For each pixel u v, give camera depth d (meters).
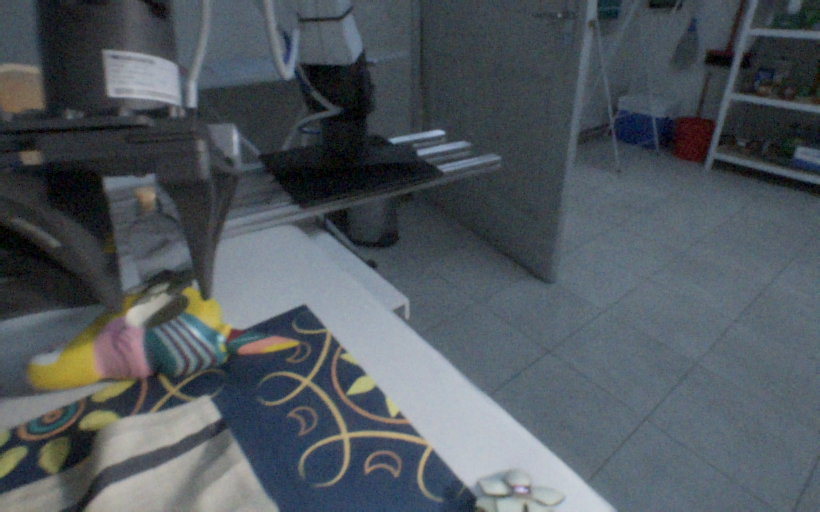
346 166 0.600
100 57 0.199
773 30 2.555
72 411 0.289
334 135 0.587
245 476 0.250
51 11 0.198
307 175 0.591
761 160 2.817
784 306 1.720
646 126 3.367
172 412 0.283
